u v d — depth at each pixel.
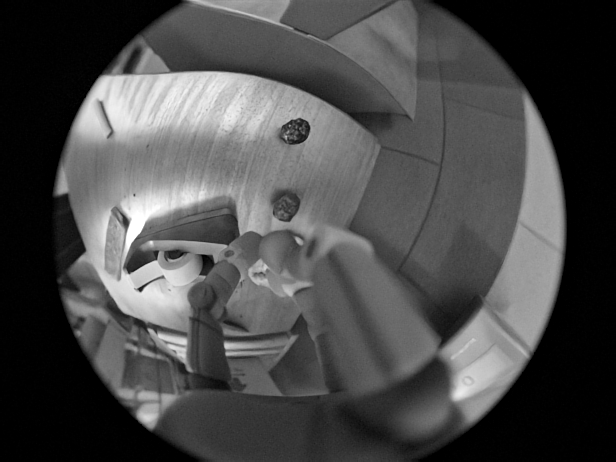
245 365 0.327
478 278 0.108
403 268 0.262
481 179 0.109
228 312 0.224
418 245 0.242
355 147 0.195
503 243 0.062
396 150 0.286
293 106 0.133
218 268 0.062
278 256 0.063
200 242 0.104
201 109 0.086
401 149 0.275
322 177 0.195
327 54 0.110
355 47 0.087
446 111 0.136
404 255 0.265
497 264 0.070
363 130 0.187
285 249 0.063
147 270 0.077
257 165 0.151
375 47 0.086
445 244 0.192
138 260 0.072
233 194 0.153
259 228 0.186
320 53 0.110
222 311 0.053
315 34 0.056
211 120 0.101
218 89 0.081
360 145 0.197
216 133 0.112
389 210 0.304
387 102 0.211
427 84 0.142
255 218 0.178
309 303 0.064
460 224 0.165
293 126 0.125
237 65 0.144
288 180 0.176
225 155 0.129
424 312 0.197
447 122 0.148
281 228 0.201
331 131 0.168
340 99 0.295
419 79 0.154
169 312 0.155
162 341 0.158
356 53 0.097
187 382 0.775
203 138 0.107
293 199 0.169
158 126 0.061
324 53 0.108
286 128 0.126
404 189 0.275
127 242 0.078
